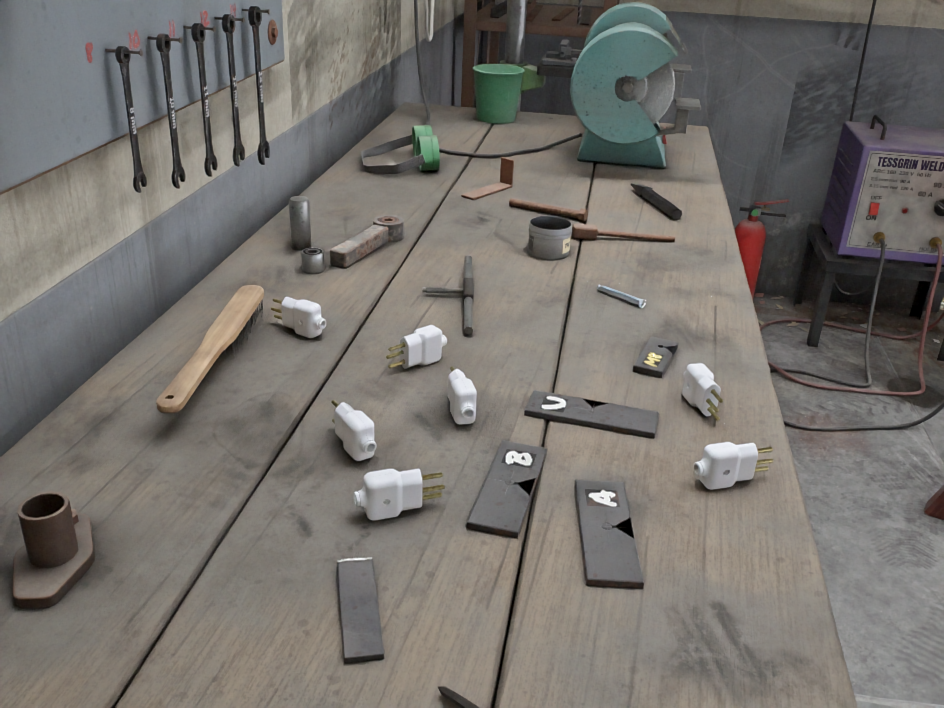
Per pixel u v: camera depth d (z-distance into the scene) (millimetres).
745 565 664
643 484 748
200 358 838
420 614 605
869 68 2917
